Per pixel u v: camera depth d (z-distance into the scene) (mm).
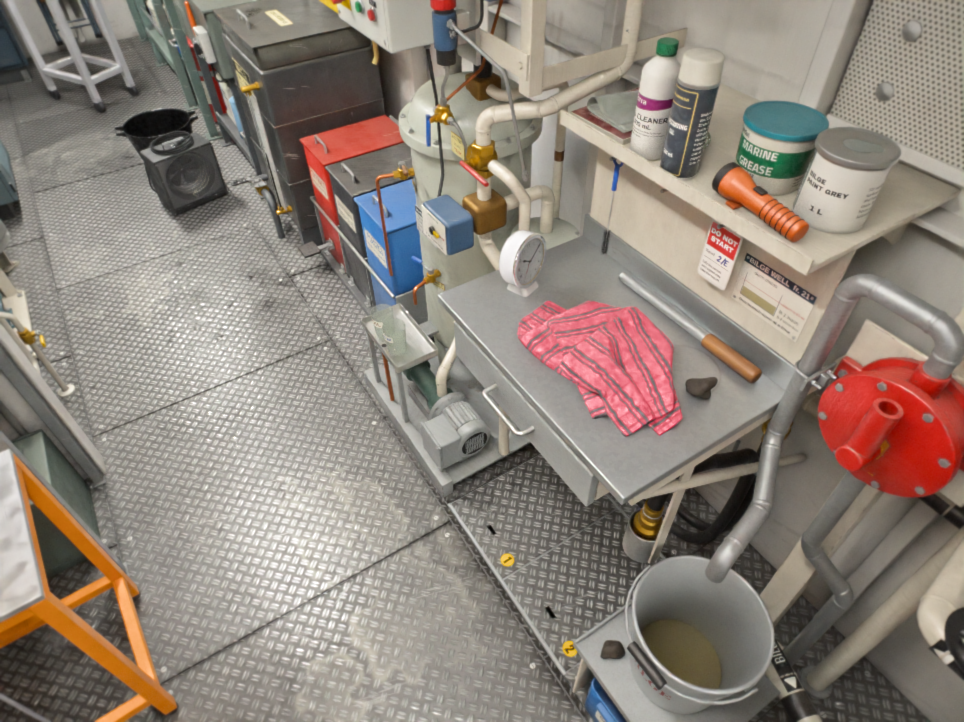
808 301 1064
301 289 2800
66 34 3748
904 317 876
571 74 1285
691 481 1190
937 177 1073
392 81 2813
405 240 2168
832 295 1022
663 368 1173
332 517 2000
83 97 4268
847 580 1534
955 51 956
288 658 1703
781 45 1216
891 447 930
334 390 2377
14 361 1745
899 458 930
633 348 1225
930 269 1143
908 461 924
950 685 1479
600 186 1417
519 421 1272
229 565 1893
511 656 1697
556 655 1698
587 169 1763
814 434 1531
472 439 1967
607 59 1312
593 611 1779
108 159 3658
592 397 1161
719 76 966
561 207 2071
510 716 1596
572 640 1725
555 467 1208
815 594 1757
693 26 1367
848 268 1281
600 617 1767
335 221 2625
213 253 2998
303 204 2816
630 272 1440
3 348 1707
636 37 1310
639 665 1187
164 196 3176
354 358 2494
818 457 1549
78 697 1643
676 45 1007
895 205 1019
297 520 1995
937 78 990
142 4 4364
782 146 981
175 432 2249
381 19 1321
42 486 1442
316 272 2884
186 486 2090
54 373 2317
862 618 1638
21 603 1113
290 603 1808
